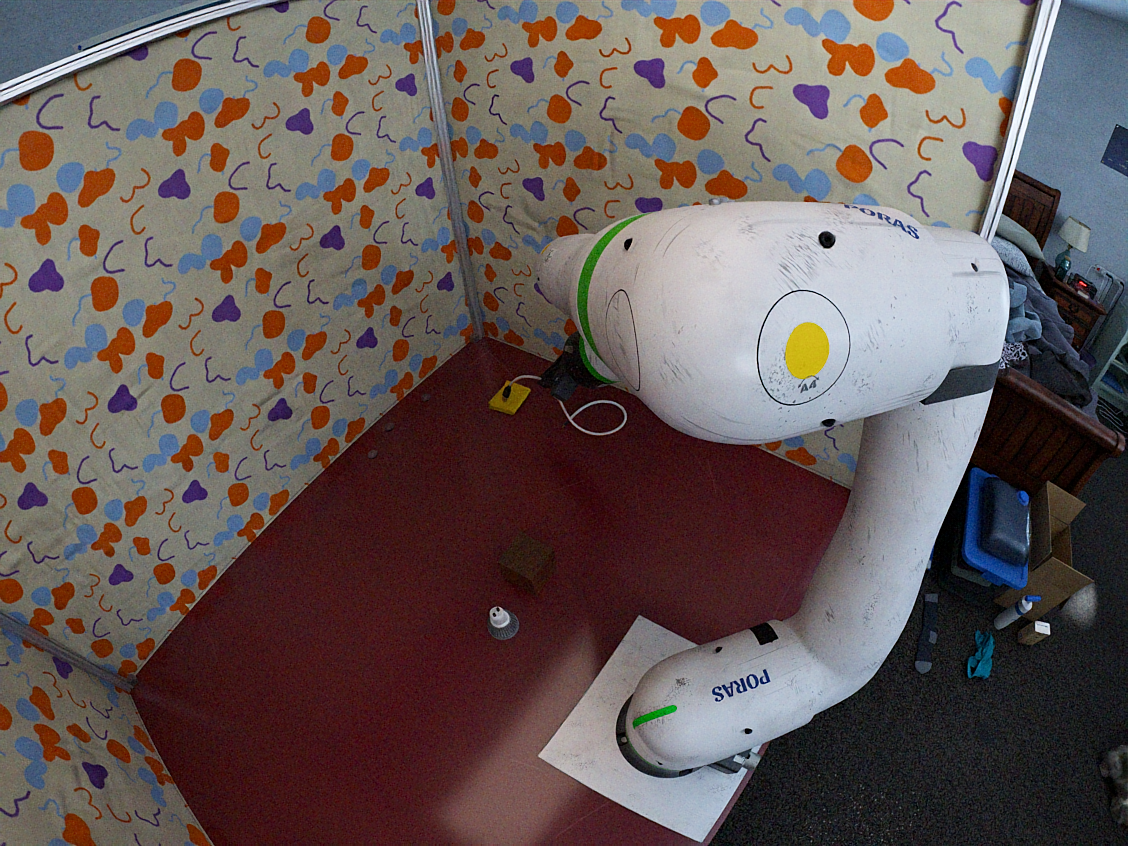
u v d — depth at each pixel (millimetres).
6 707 238
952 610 1339
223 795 462
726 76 495
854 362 182
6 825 143
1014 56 240
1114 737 731
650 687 415
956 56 289
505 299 1077
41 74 201
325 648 677
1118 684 855
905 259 180
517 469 921
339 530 839
